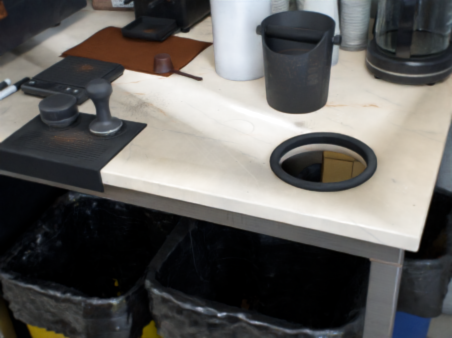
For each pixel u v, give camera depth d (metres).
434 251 1.444
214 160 0.984
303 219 0.865
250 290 1.480
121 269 1.585
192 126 1.079
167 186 0.936
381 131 1.032
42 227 1.442
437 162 0.947
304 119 1.079
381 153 0.976
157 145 1.032
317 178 1.662
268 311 1.439
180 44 1.378
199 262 1.313
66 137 1.057
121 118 1.117
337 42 1.032
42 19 1.403
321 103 1.098
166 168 0.972
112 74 1.231
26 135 1.071
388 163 0.951
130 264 1.578
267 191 0.906
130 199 1.003
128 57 1.337
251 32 1.162
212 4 1.164
